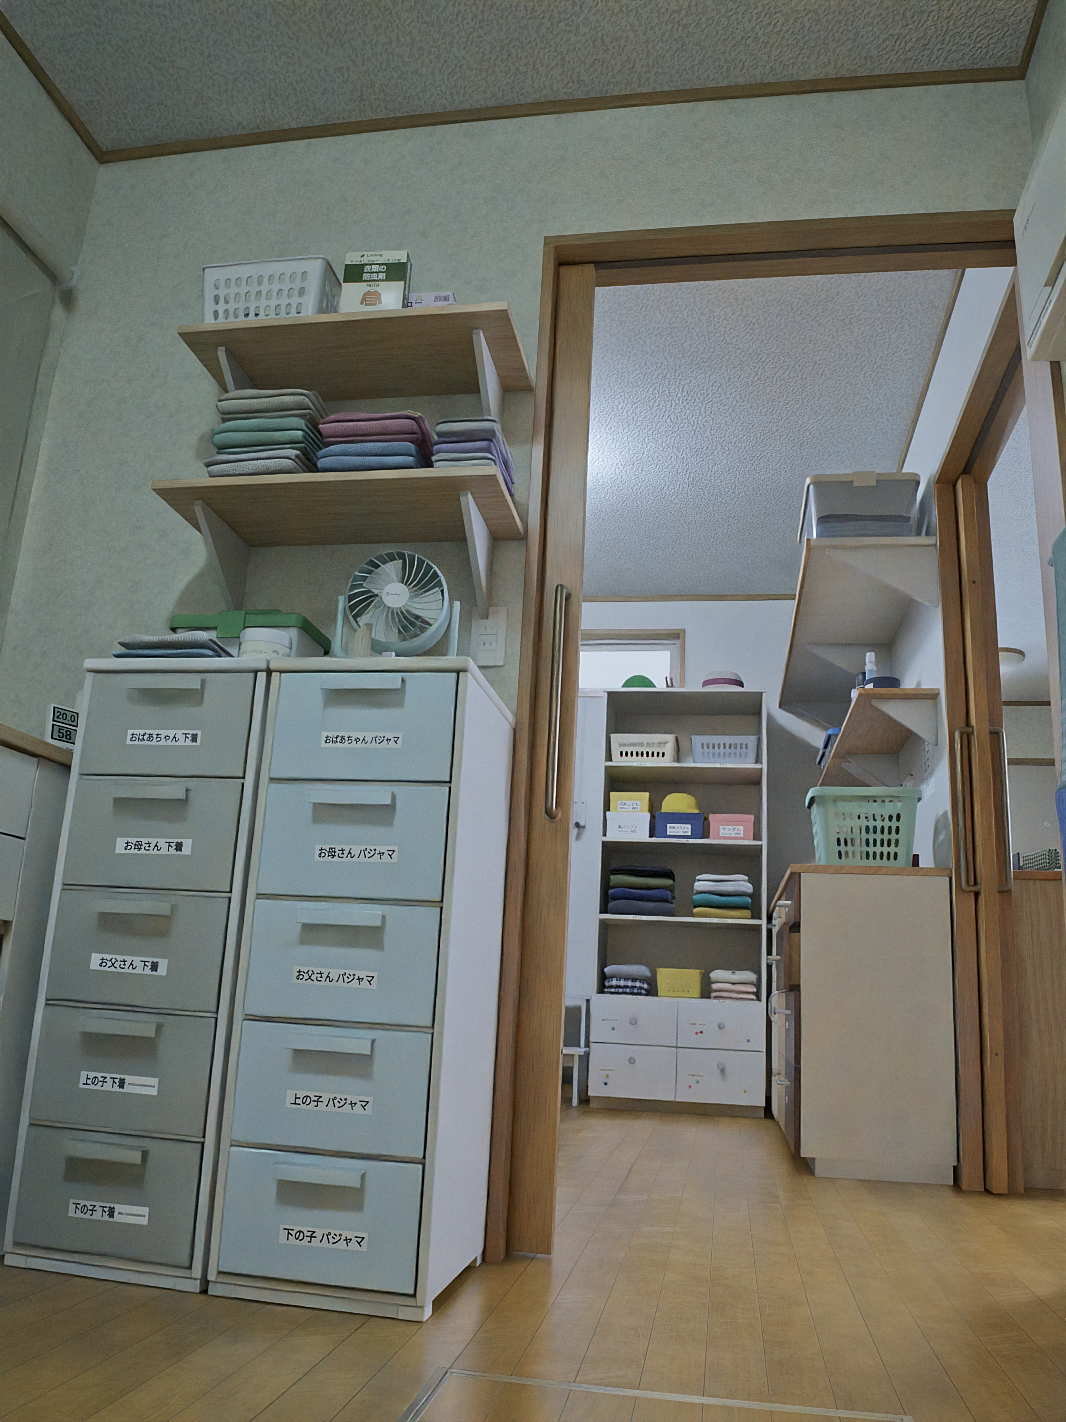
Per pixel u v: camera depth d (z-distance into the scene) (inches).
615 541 187.35
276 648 70.36
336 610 85.36
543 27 86.76
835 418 143.93
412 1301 56.95
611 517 178.06
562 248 90.47
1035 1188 109.62
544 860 79.17
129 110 97.26
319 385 88.13
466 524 77.46
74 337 97.43
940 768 126.09
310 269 81.98
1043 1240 83.85
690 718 203.35
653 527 180.93
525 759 78.99
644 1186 102.84
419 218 93.94
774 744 200.01
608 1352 53.35
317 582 86.30
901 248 87.57
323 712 66.38
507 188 93.14
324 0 85.08
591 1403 46.33
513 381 86.14
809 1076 115.84
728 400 141.25
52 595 90.52
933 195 85.69
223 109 96.87
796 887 121.32
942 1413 46.32
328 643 82.67
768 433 148.86
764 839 179.95
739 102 91.32
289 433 78.17
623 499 171.36
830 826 124.45
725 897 180.66
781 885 139.94
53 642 89.29
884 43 86.05
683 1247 77.66
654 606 211.09
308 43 89.34
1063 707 69.00
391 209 94.75
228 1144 60.81
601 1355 52.84
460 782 63.97
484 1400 46.05
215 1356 49.26
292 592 86.47
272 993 62.38
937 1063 113.88
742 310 122.42
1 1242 63.47
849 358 130.25
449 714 64.89
